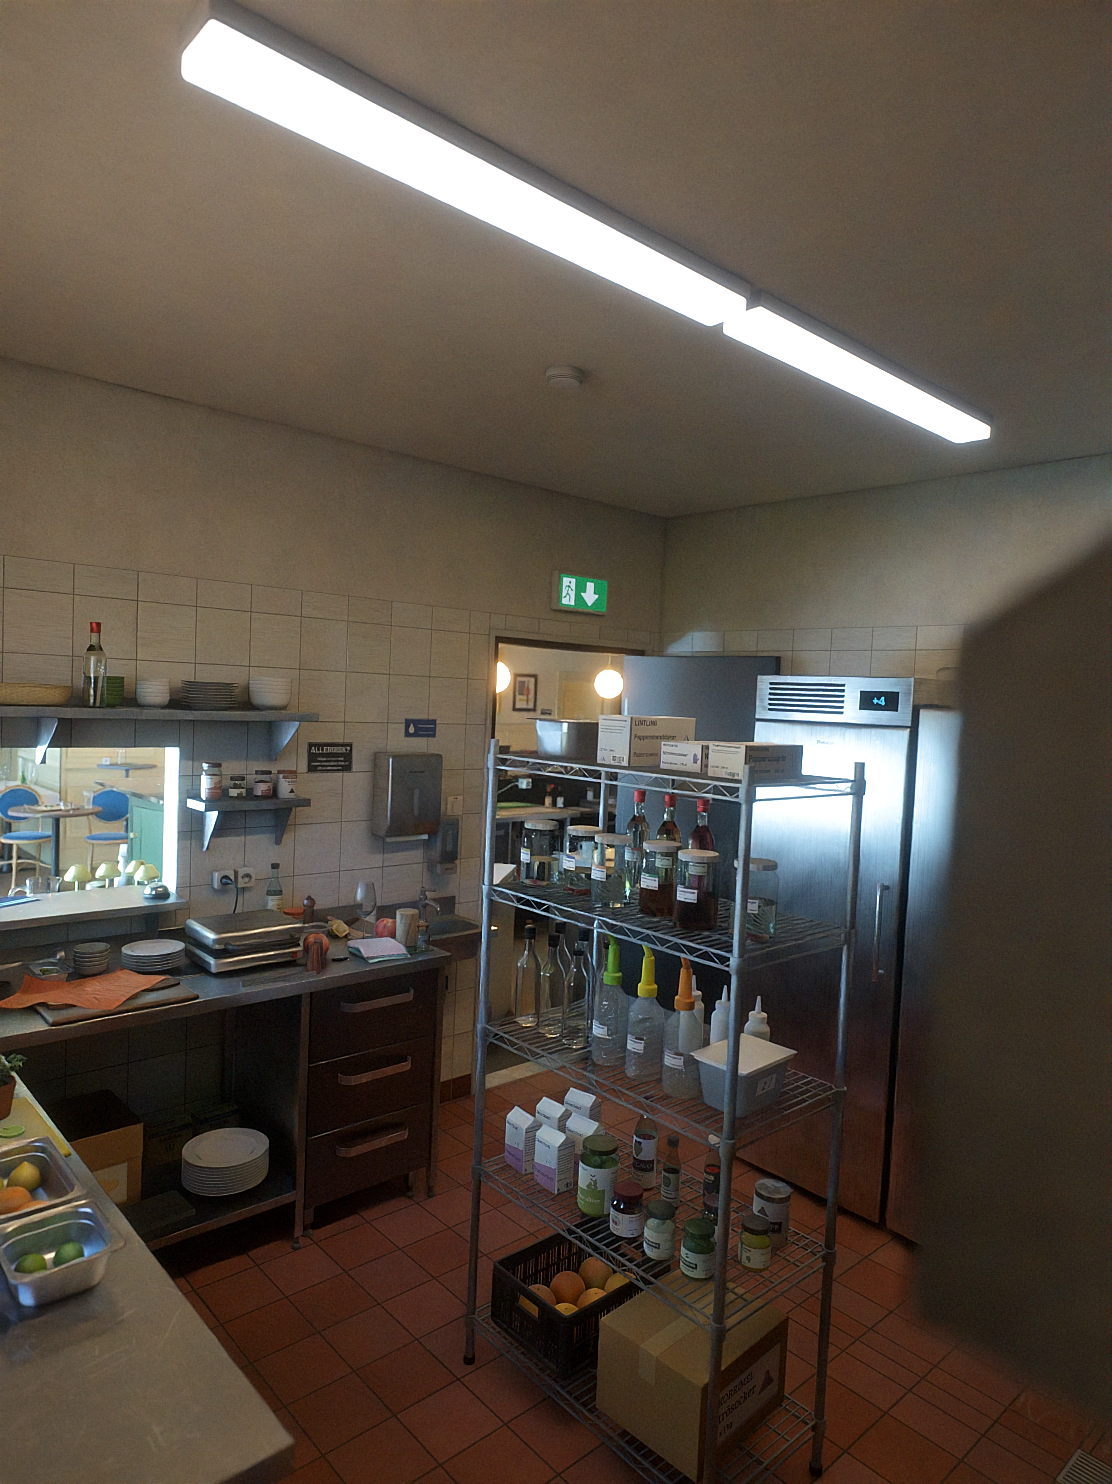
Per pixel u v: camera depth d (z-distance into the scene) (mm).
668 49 1390
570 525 4495
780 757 2088
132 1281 1469
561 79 1469
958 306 2221
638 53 1402
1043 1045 223
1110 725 212
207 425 3312
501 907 5070
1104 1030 213
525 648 12515
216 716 3136
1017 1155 228
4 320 2582
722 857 4455
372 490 3768
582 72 1450
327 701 3695
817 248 1972
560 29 1359
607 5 1307
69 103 1587
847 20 1315
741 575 4583
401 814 3808
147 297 2382
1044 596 223
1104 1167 213
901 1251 3217
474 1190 2557
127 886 3418
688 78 1453
